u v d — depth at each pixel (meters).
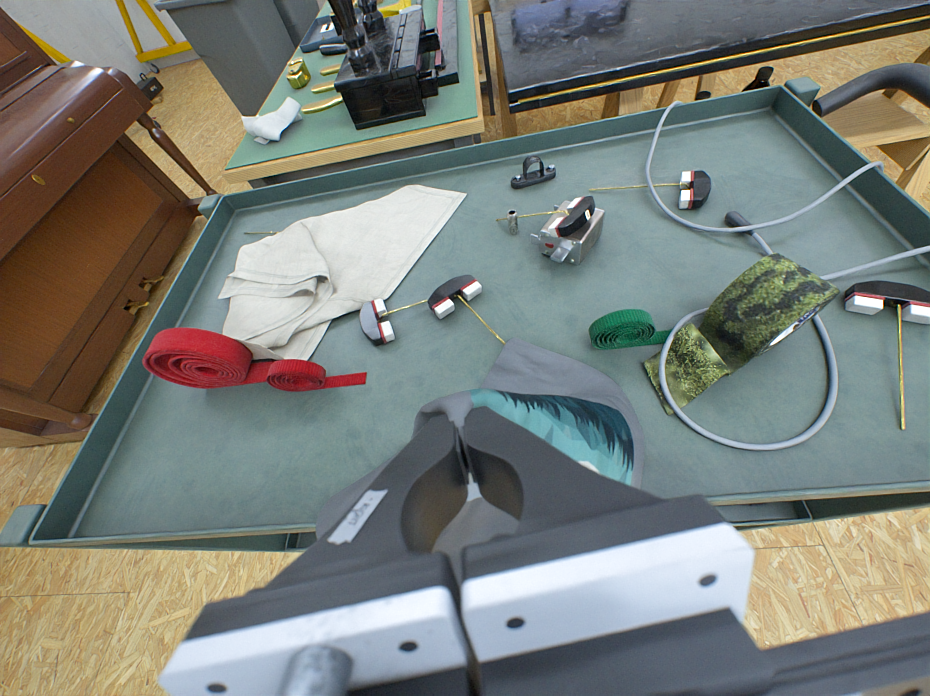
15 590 1.151
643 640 0.051
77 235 1.507
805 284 0.219
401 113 0.727
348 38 0.648
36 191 1.194
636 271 0.327
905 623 0.051
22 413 1.148
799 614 0.803
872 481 0.213
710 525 0.052
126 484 0.302
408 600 0.051
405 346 0.328
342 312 0.354
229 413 0.322
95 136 1.393
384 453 0.276
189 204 2.045
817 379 0.249
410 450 0.105
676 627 0.052
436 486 0.098
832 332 0.265
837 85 1.801
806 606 0.808
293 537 0.543
